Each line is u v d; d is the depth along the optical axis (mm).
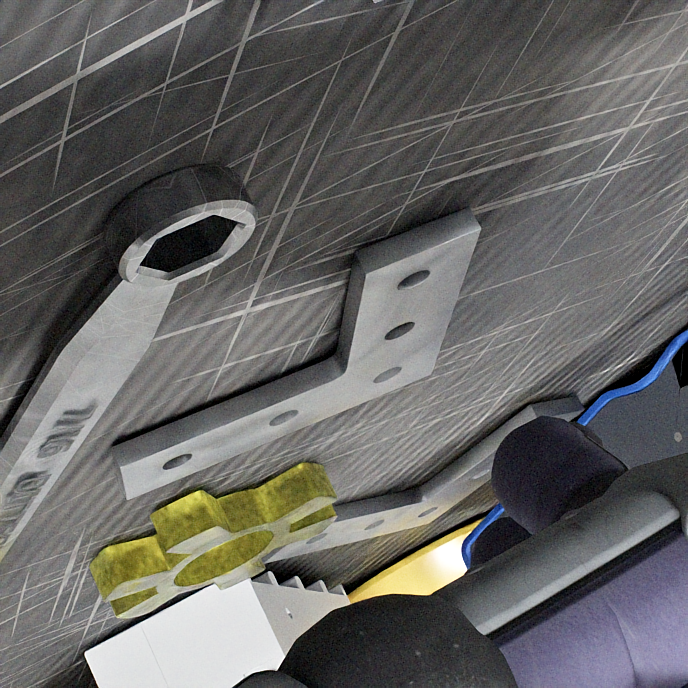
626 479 154
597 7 193
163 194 180
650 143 244
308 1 162
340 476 343
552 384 354
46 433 223
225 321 232
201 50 161
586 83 212
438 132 206
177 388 248
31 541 286
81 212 181
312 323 249
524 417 357
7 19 141
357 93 186
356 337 248
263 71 171
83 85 157
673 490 143
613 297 313
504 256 261
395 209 223
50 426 221
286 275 227
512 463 205
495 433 363
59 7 143
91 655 380
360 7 168
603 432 383
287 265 223
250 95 175
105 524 297
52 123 161
